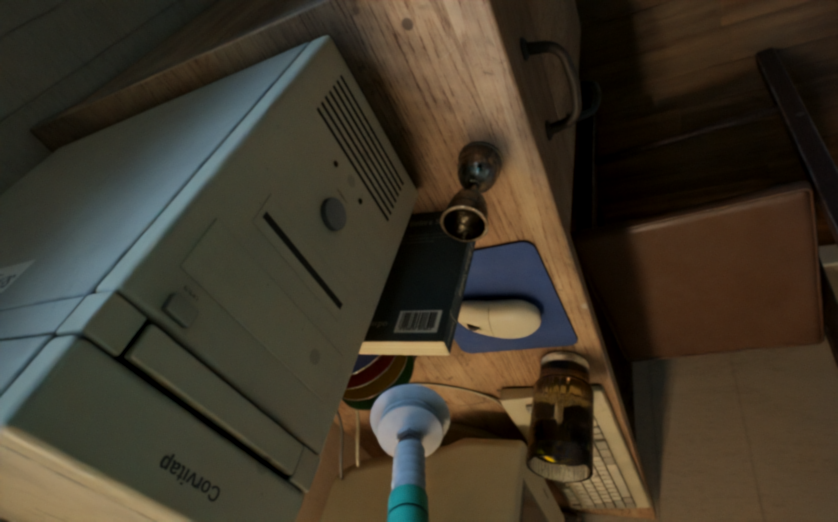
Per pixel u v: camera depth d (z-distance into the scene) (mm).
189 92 519
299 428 329
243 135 324
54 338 231
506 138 474
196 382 264
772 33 1019
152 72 529
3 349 241
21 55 635
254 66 458
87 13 718
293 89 372
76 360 217
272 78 396
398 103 473
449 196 541
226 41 475
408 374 704
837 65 1034
